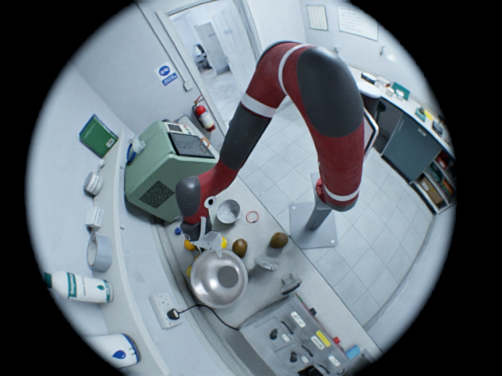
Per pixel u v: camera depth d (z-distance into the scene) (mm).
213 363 354
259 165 2000
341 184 272
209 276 672
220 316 576
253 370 378
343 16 674
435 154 593
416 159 893
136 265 501
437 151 552
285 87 180
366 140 305
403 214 1080
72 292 121
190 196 391
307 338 322
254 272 645
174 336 365
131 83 1013
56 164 286
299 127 2112
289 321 377
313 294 516
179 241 835
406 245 923
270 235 706
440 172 657
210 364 339
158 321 371
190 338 414
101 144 587
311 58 116
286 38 1402
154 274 563
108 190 425
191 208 401
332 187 305
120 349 110
